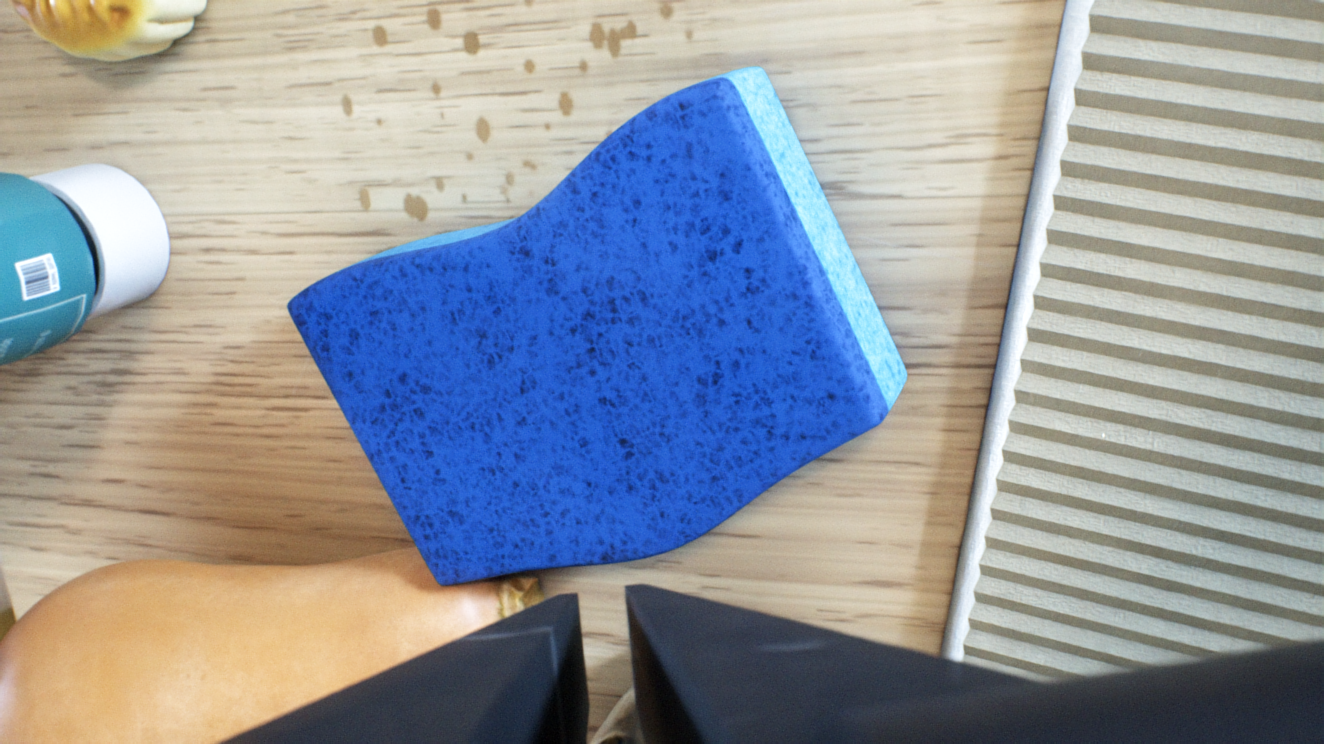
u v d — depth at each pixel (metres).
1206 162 0.214
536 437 0.244
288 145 0.274
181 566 0.289
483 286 0.237
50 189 0.272
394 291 0.244
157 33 0.261
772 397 0.226
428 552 0.261
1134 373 0.228
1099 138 0.218
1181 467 0.231
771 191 0.215
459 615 0.267
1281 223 0.213
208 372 0.300
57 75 0.287
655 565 0.277
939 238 0.235
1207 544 0.234
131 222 0.281
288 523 0.306
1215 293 0.219
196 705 0.264
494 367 0.242
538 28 0.248
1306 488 0.225
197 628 0.270
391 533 0.297
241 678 0.265
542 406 0.241
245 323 0.292
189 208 0.287
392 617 0.266
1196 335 0.223
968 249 0.234
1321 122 0.206
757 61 0.236
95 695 0.262
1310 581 0.229
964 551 0.249
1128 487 0.236
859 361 0.221
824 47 0.231
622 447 0.238
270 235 0.282
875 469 0.254
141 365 0.306
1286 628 0.234
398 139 0.265
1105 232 0.222
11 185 0.260
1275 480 0.226
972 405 0.243
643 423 0.235
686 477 0.236
